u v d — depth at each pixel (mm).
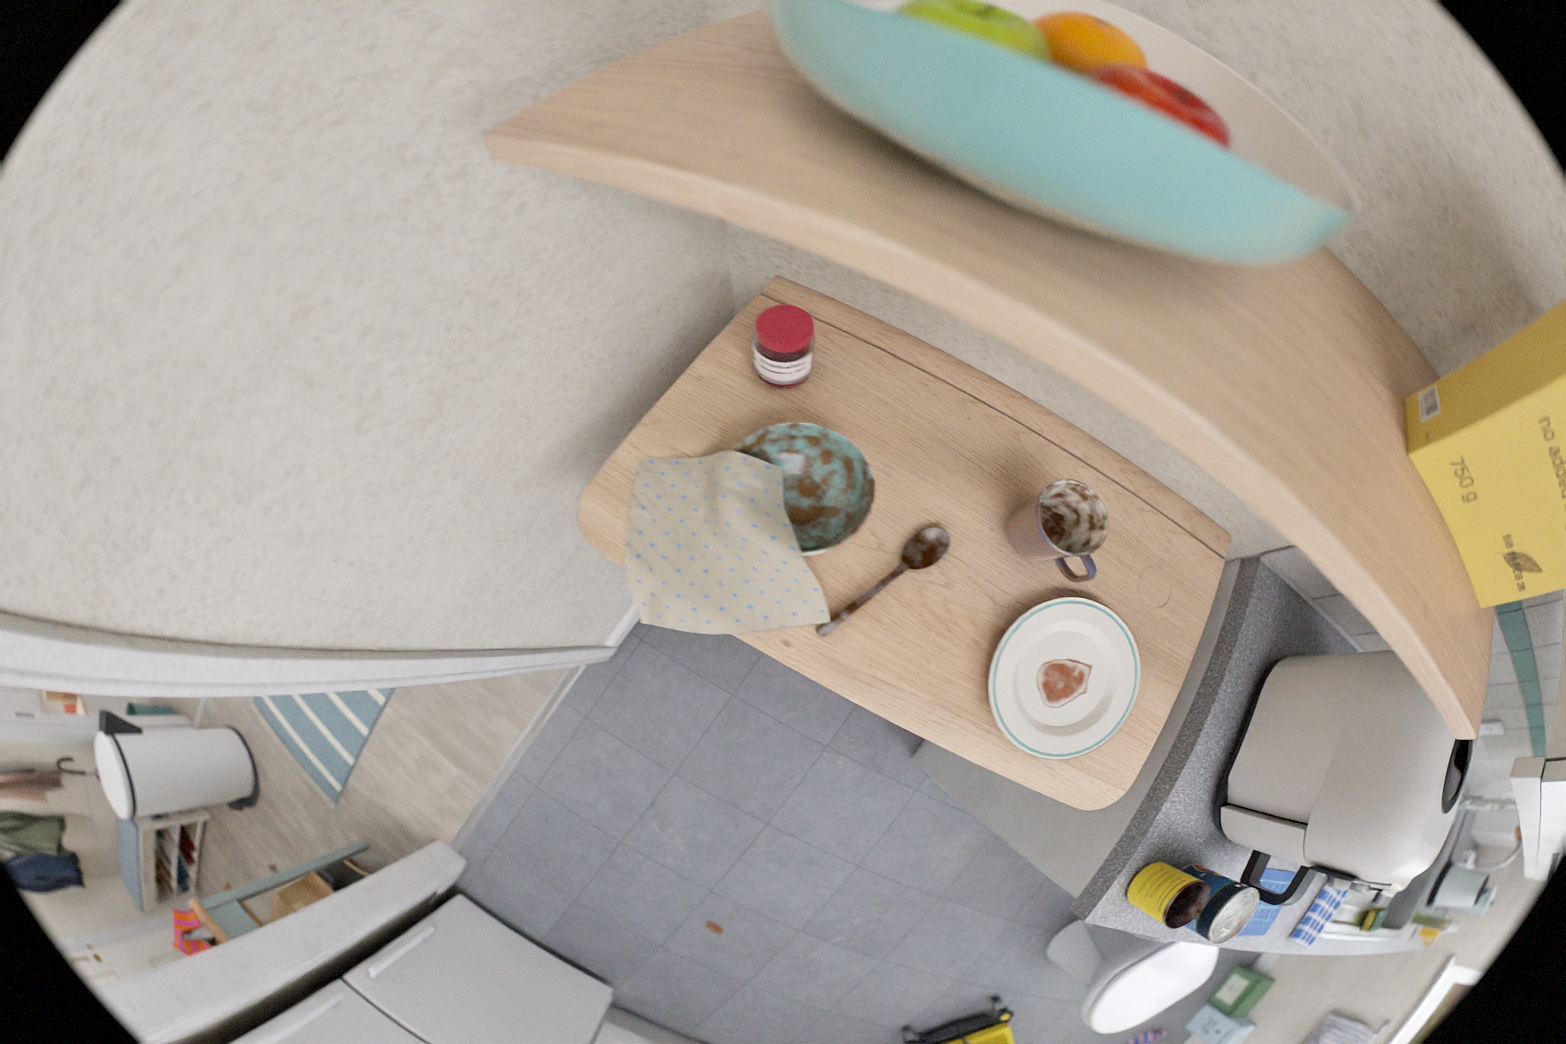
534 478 577
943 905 1127
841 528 507
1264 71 115
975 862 1170
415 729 1246
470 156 240
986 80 82
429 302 300
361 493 339
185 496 179
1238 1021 605
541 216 337
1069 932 1042
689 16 269
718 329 772
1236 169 70
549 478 608
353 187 184
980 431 569
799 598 496
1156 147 76
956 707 481
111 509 123
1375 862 153
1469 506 106
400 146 191
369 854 1090
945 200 159
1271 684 434
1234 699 464
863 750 1278
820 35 98
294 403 239
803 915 1123
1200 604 511
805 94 184
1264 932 333
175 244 102
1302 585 493
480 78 195
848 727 1297
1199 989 880
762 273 649
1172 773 453
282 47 74
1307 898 342
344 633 386
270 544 266
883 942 1090
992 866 1164
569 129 175
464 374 380
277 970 304
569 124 177
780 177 160
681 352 716
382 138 176
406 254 254
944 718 478
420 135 196
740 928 1106
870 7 79
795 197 157
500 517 556
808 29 99
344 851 986
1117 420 521
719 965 1059
